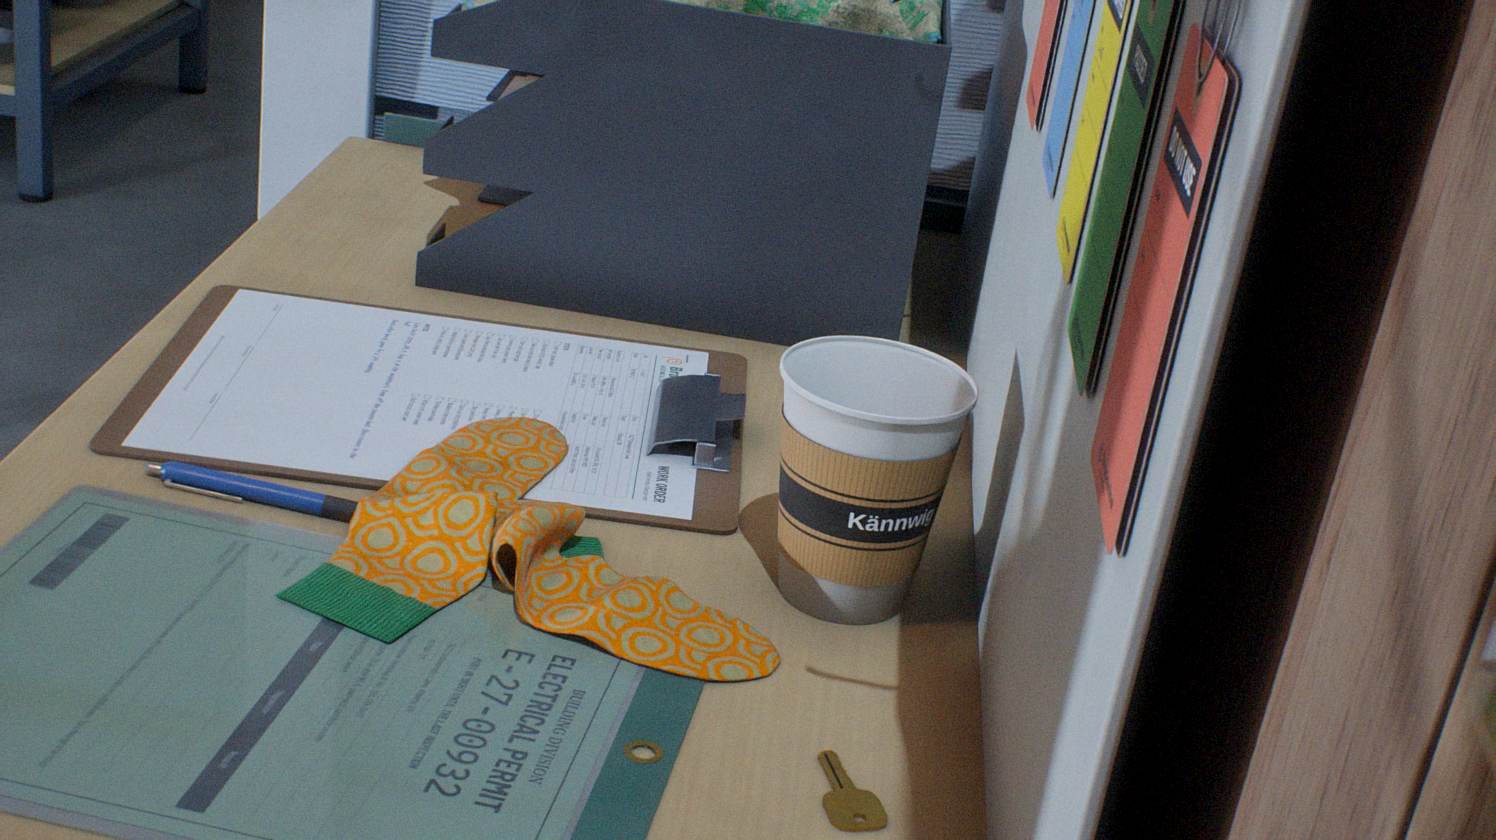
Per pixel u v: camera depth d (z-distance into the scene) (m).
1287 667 0.517
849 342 0.885
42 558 0.817
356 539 0.862
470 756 0.731
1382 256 0.490
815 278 1.144
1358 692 0.452
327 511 0.883
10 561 0.811
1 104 3.517
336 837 0.676
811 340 0.874
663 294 1.156
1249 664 0.561
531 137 1.122
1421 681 0.411
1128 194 0.610
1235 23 0.492
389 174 1.352
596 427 1.012
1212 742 0.589
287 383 1.006
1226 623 0.596
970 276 1.258
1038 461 0.758
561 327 1.139
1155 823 0.650
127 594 0.801
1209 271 0.483
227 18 4.999
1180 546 0.682
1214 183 0.489
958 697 0.823
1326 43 0.588
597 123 1.115
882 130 1.104
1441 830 0.387
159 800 0.681
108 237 3.479
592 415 1.025
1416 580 0.424
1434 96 0.468
